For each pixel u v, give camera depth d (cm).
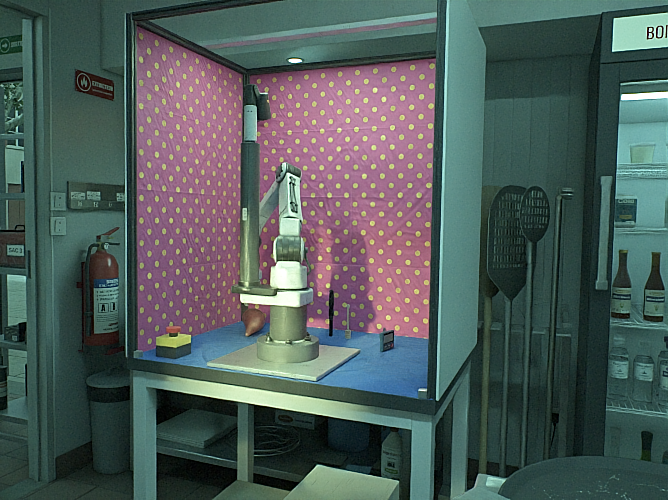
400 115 179.8
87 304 248.5
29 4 227.7
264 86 198.0
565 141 234.5
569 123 233.6
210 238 184.2
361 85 184.3
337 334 183.6
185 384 144.5
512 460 248.6
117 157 277.7
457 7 122.2
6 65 354.2
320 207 191.9
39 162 238.9
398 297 182.8
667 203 179.4
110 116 272.4
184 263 171.8
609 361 186.9
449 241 123.4
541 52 229.1
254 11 233.8
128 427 257.4
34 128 238.5
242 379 136.6
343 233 189.1
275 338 146.2
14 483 245.0
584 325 194.1
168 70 161.6
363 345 168.4
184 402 314.3
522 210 209.4
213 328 187.7
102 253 254.5
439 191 116.2
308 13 224.8
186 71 169.3
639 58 166.7
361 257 187.0
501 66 242.7
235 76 194.7
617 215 182.7
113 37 262.2
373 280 185.8
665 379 179.2
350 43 221.5
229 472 259.0
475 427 254.0
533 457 245.1
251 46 235.1
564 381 205.8
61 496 234.4
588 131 215.5
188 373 142.7
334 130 188.7
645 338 221.3
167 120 162.0
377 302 185.6
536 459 244.8
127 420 256.6
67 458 254.1
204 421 265.9
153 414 152.9
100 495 235.9
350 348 159.7
